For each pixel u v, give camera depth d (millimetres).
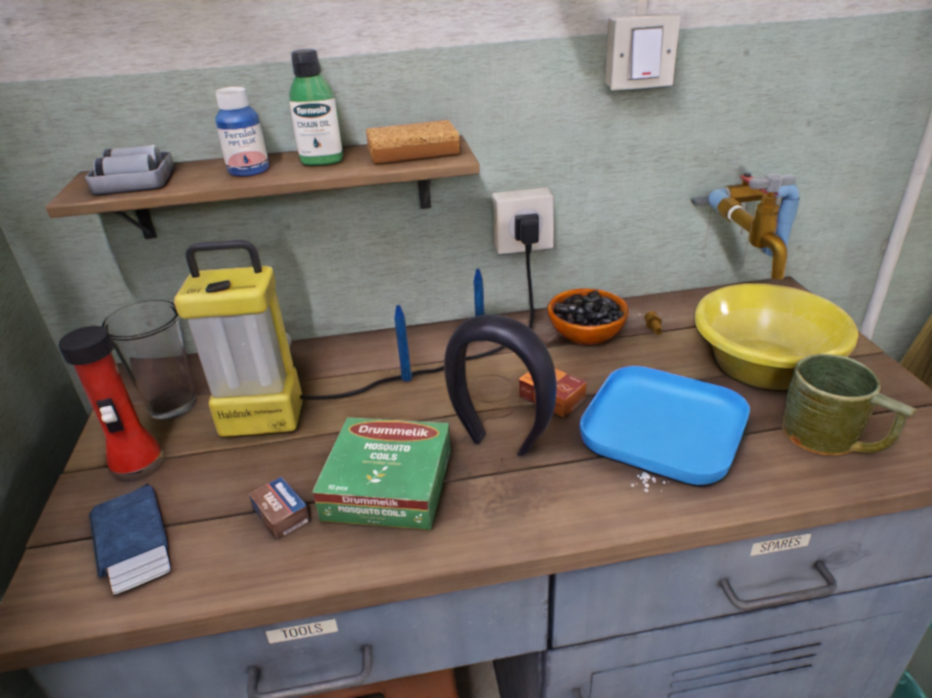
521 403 891
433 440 767
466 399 816
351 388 936
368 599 668
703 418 845
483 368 962
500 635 762
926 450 783
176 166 862
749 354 833
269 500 729
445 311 1074
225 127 783
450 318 1083
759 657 881
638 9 867
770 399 874
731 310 973
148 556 692
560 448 814
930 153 1020
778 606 833
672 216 1053
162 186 794
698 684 896
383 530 720
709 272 1122
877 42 960
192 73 829
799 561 786
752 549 756
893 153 1061
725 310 969
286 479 791
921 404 853
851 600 852
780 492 739
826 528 760
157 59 815
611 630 795
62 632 634
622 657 830
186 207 915
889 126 1035
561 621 767
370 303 1043
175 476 804
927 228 1152
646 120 962
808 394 758
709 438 813
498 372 952
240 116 781
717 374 925
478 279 962
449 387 788
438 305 1066
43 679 668
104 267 940
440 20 846
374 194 951
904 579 847
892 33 956
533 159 964
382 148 822
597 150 974
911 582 854
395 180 813
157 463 813
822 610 853
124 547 701
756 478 758
